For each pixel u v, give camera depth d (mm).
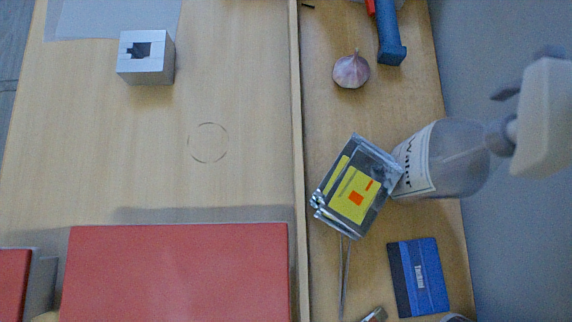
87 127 456
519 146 223
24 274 334
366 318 408
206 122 460
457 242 440
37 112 461
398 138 477
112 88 472
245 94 472
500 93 262
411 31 523
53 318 393
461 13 473
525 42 352
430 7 567
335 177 394
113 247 341
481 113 433
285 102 469
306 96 491
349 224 366
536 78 216
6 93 1339
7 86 1348
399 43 477
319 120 482
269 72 481
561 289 312
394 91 496
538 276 341
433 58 511
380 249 437
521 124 224
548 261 327
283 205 432
